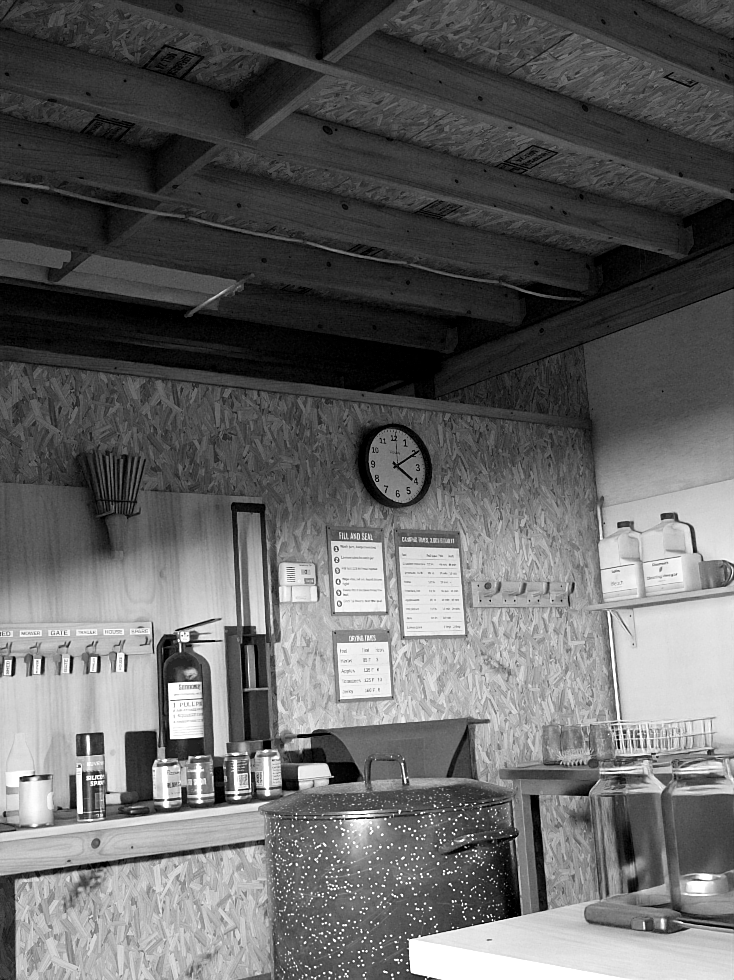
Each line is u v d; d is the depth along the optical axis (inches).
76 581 130.29
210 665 138.14
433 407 165.19
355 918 59.36
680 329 171.30
